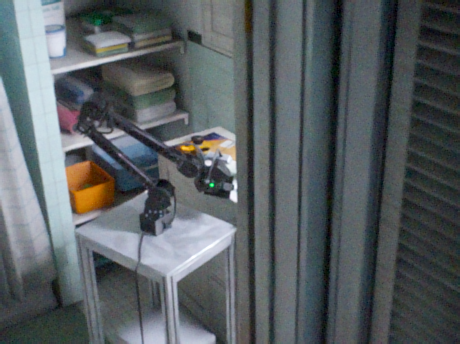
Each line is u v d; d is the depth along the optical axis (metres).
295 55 1.193
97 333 2.898
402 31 1.084
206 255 2.580
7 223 3.094
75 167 3.633
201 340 2.888
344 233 1.304
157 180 2.609
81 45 3.351
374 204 1.245
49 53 3.160
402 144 1.152
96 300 2.838
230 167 2.924
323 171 1.288
